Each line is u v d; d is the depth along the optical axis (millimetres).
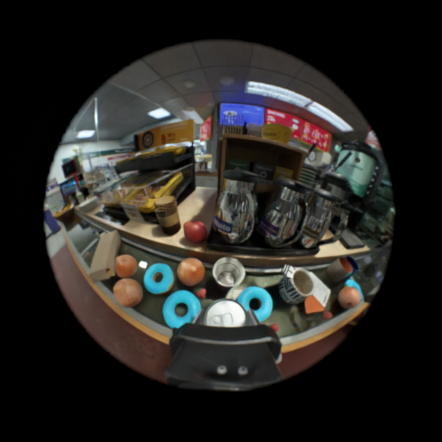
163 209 250
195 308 157
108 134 1760
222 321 100
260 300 182
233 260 238
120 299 109
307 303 157
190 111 1526
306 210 134
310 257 239
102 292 129
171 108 1307
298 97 618
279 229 209
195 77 556
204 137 2116
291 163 267
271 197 227
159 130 489
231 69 427
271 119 1301
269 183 281
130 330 334
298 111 927
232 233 225
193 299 174
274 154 352
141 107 1235
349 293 92
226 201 205
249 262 272
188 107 1347
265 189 288
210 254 270
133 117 1537
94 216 350
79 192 405
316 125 1057
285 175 265
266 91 747
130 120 1626
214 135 1706
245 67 370
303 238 230
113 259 209
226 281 238
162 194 369
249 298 182
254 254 260
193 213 445
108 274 168
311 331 88
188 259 234
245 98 1031
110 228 330
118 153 3003
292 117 1149
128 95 649
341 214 134
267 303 166
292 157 256
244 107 1256
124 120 1468
